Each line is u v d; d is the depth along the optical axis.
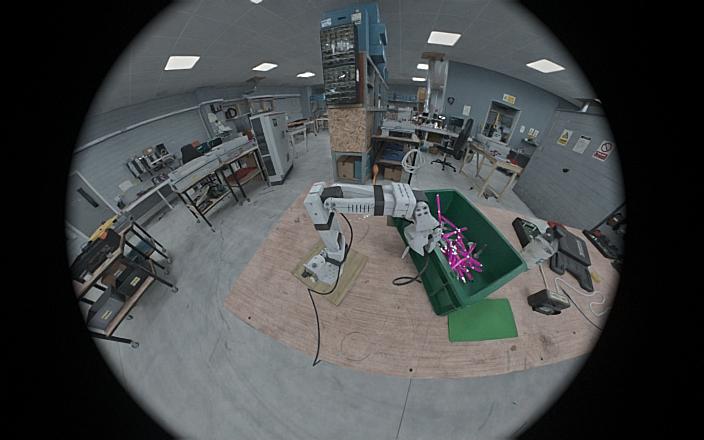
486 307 0.251
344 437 0.309
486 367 0.149
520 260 0.224
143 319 0.578
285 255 0.440
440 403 0.390
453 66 2.080
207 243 1.485
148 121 1.382
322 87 7.355
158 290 0.872
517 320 0.197
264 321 0.282
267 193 2.318
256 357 0.660
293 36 1.428
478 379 0.427
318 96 6.652
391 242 0.463
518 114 2.009
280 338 0.254
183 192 1.116
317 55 2.466
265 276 0.381
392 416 0.388
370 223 0.533
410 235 0.240
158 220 2.018
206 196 1.639
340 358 0.226
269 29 1.077
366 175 2.262
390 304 0.315
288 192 2.278
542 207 1.389
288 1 0.629
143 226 1.866
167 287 0.930
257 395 0.459
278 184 2.508
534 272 0.276
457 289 0.213
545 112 1.473
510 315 0.212
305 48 1.987
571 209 0.817
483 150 1.838
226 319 0.838
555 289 0.202
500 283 0.197
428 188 2.215
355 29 0.710
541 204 1.414
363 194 0.224
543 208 1.366
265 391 0.490
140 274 0.603
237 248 1.434
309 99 6.845
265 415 0.369
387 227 0.514
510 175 3.019
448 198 0.501
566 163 0.853
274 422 0.345
